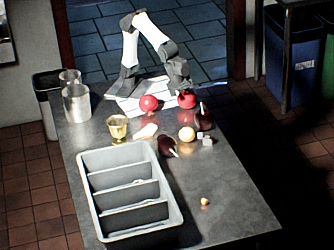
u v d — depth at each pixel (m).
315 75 4.447
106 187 2.502
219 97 4.742
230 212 2.354
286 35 4.146
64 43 4.367
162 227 2.166
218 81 4.940
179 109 2.967
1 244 3.582
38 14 4.219
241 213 2.346
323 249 3.392
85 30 5.873
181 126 2.848
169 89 2.870
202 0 6.278
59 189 3.958
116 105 3.033
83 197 2.481
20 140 4.438
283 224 3.570
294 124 4.384
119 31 5.807
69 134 2.853
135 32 2.907
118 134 2.720
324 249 3.392
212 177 2.533
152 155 2.513
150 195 2.421
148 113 2.923
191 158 2.646
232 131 4.363
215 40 5.531
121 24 2.878
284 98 4.413
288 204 3.706
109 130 2.859
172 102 3.020
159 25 5.867
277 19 4.632
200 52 5.362
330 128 4.317
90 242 2.270
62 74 3.058
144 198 2.421
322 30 4.226
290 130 4.328
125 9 6.215
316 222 3.567
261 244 2.325
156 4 6.270
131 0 6.395
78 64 5.324
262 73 4.975
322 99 4.627
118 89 3.136
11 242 3.590
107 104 3.046
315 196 3.749
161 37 2.772
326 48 4.404
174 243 2.239
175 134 2.799
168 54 2.742
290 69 4.361
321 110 4.508
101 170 2.604
